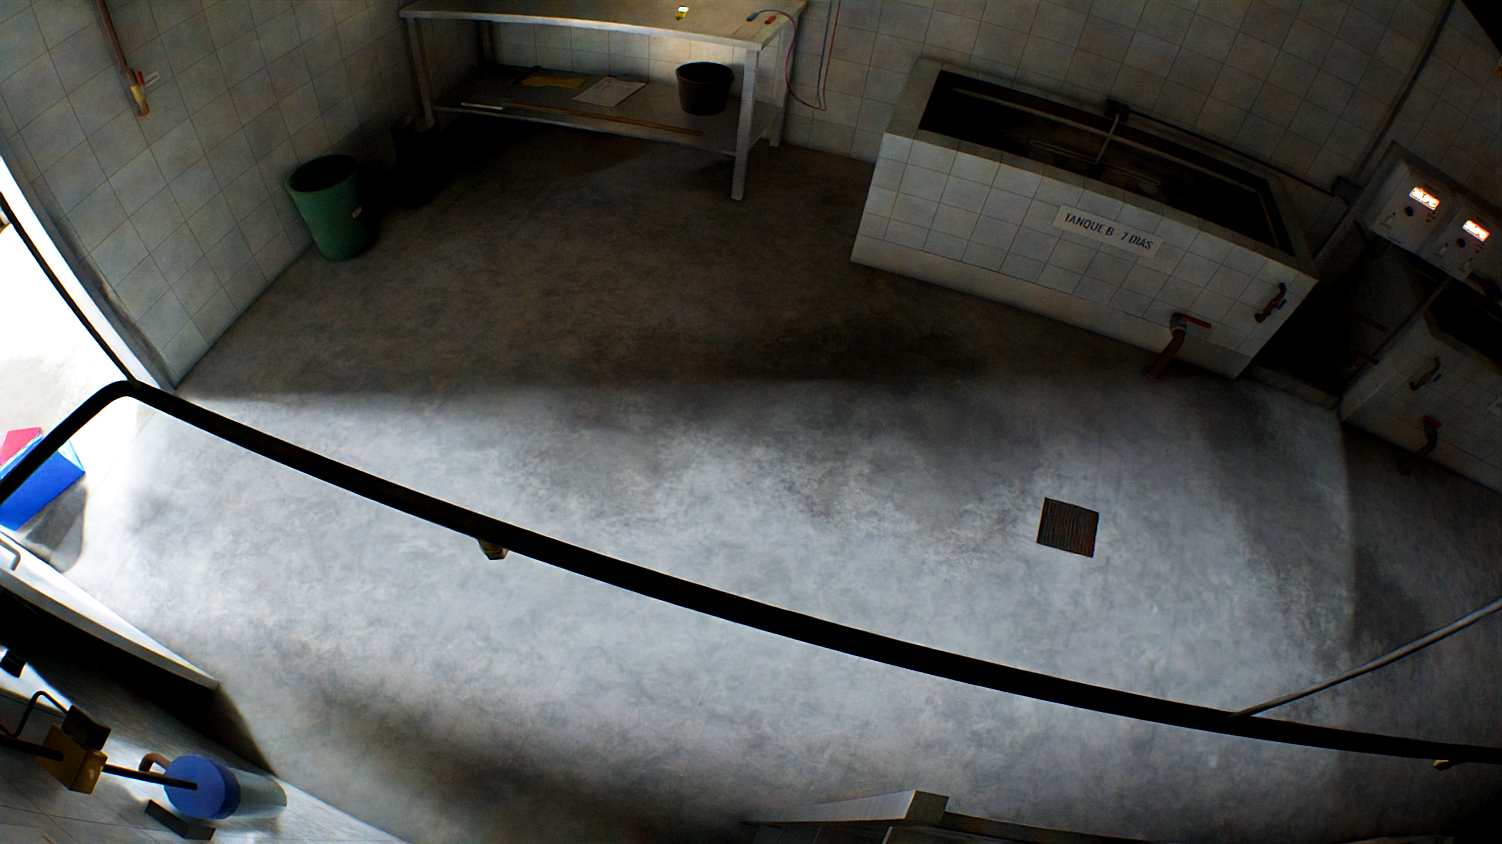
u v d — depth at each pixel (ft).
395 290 9.420
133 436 7.840
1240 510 7.940
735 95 11.239
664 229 10.286
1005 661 6.823
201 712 5.956
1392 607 7.053
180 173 7.017
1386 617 6.970
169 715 5.716
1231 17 7.009
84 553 6.821
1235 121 8.358
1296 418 8.894
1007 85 9.258
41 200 5.261
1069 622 7.076
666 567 7.330
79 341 8.748
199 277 8.074
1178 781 5.946
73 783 1.780
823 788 6.047
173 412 1.505
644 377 8.710
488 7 8.956
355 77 9.074
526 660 6.672
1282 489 8.148
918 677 6.722
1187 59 7.898
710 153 11.495
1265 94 7.746
